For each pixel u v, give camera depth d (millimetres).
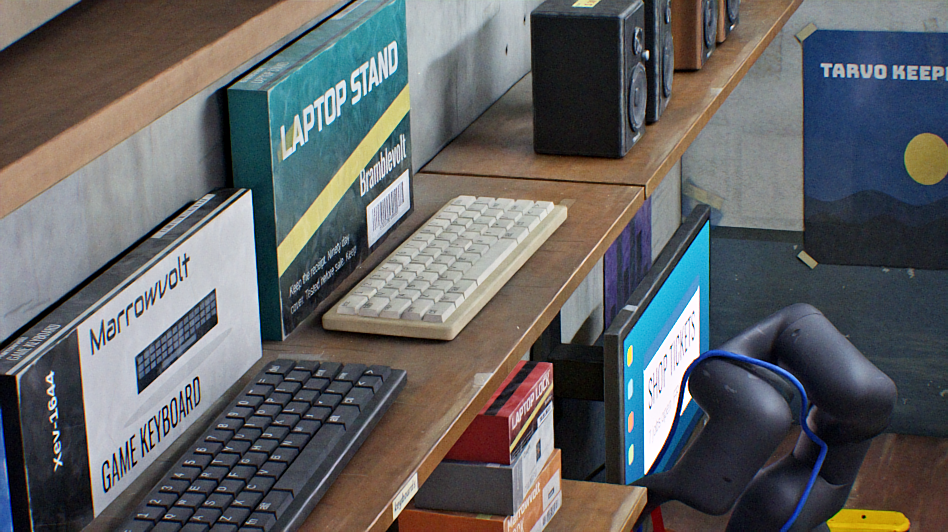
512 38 3116
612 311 3720
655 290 3179
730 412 2905
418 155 2784
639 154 2802
